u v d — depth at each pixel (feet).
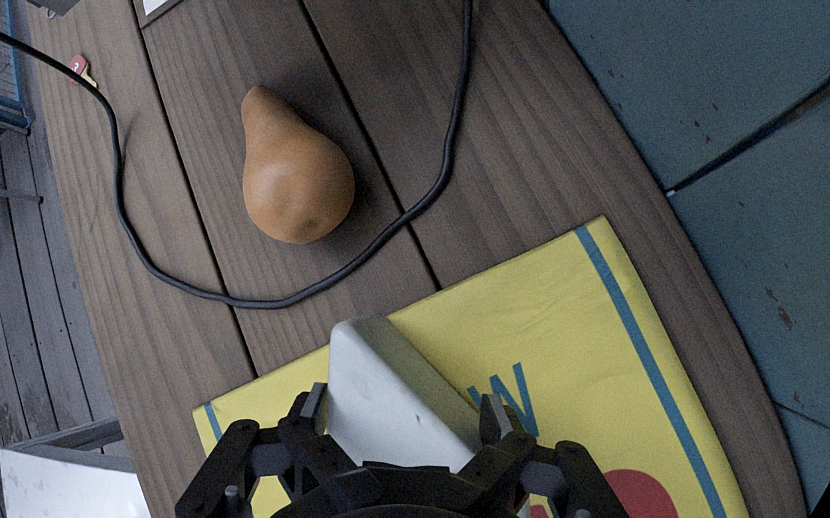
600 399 0.760
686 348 0.736
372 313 0.922
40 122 5.563
